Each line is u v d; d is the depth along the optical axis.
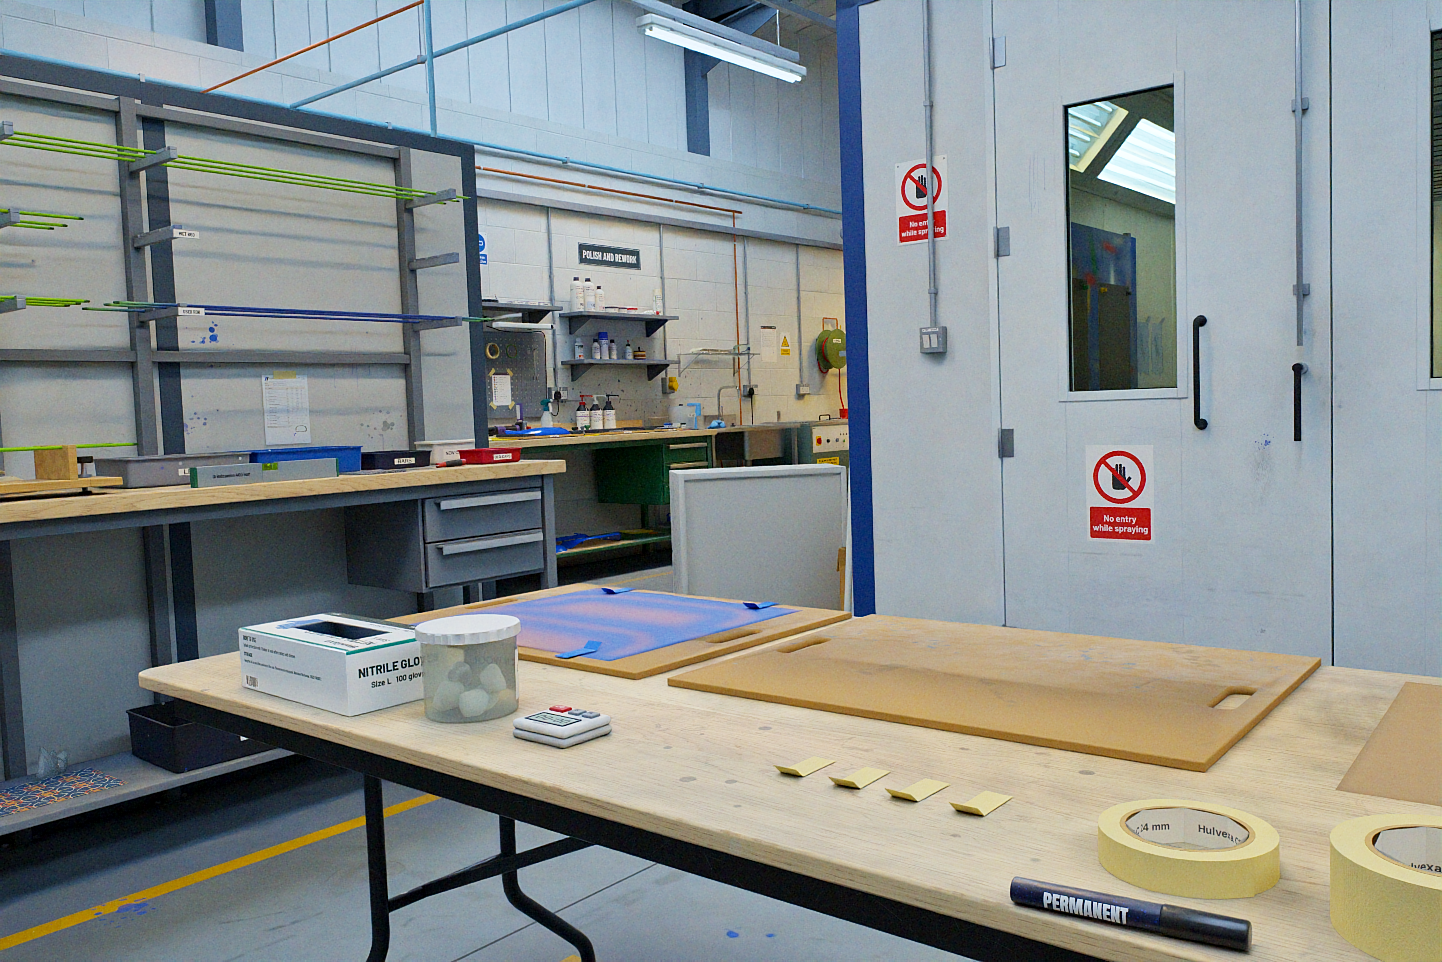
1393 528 3.067
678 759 1.019
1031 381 3.685
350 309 3.676
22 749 2.916
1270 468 3.250
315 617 1.411
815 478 5.168
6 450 2.515
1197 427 3.365
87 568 3.073
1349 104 3.063
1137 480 3.491
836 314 10.356
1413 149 2.978
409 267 3.791
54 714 3.014
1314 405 3.167
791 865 0.806
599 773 0.987
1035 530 3.712
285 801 3.195
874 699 1.165
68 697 3.040
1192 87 3.312
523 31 7.665
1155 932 0.661
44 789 2.733
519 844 2.813
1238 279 3.269
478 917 2.413
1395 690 1.162
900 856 0.784
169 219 3.228
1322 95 3.102
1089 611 3.616
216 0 5.930
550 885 2.563
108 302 3.107
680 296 8.726
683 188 8.739
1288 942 0.643
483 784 1.022
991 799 0.886
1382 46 3.005
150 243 3.059
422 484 3.237
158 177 3.203
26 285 2.952
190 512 2.769
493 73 7.474
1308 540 3.201
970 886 0.732
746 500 5.120
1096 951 0.668
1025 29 3.616
